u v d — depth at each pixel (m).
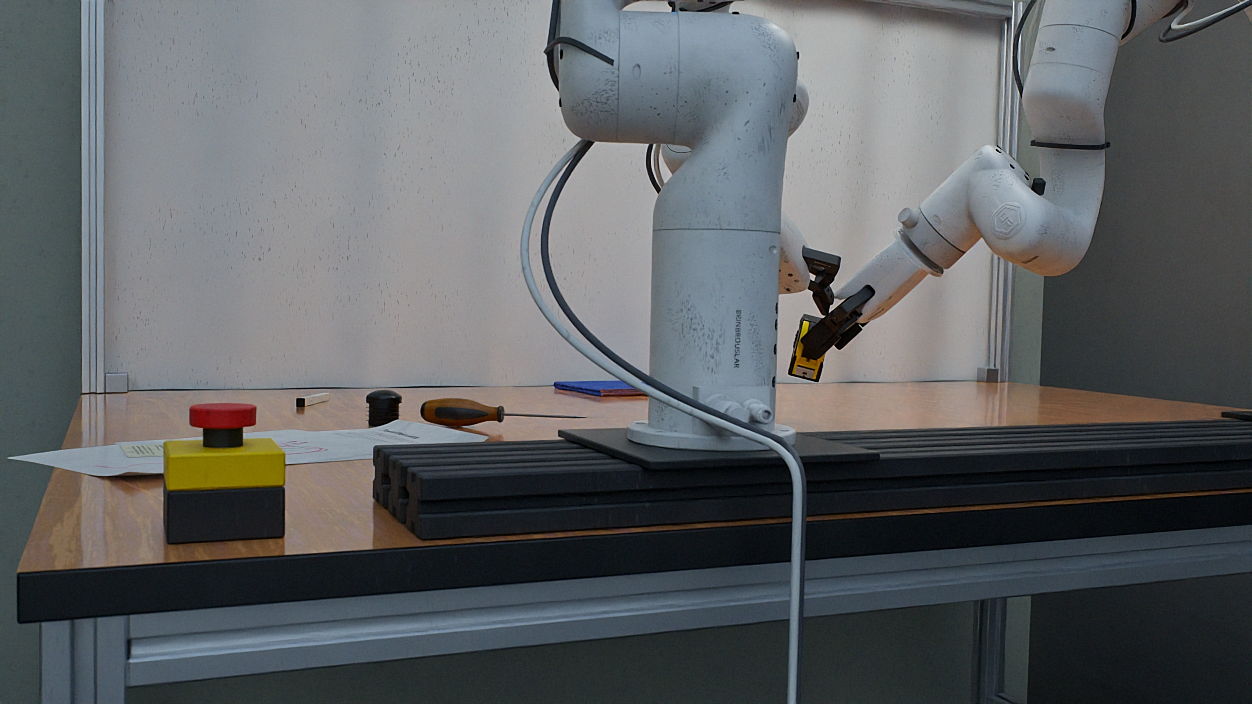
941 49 2.202
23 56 1.742
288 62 1.746
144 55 1.671
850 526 0.834
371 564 0.701
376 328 1.814
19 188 1.750
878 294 1.343
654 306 0.865
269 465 0.720
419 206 1.842
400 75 1.810
